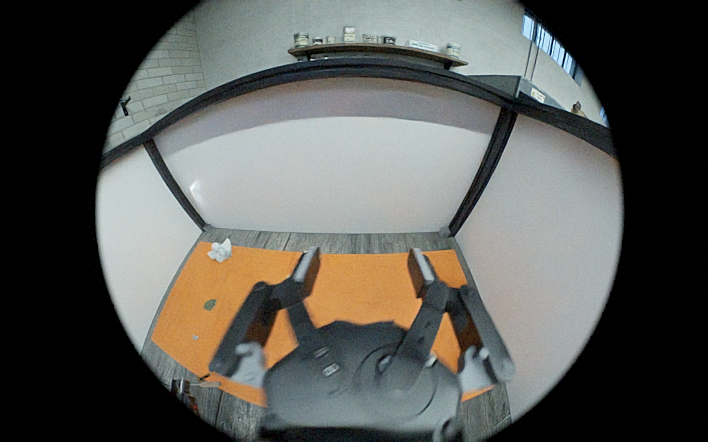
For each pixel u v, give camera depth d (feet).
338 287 1.561
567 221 0.510
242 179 1.479
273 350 0.980
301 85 0.910
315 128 1.170
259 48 2.168
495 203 1.294
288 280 0.264
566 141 0.453
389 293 1.510
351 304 1.419
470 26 1.661
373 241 2.058
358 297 1.479
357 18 1.914
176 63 1.231
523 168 0.902
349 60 0.723
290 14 1.679
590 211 0.334
